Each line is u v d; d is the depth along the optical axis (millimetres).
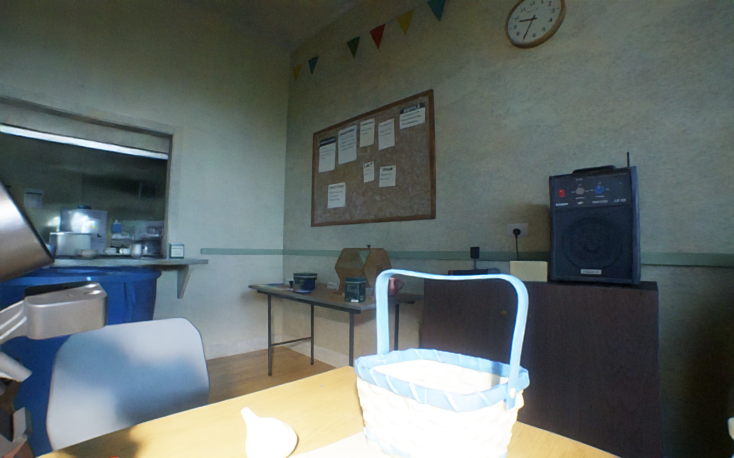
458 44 1952
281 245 3290
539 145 1611
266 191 3176
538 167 1616
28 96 1905
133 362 809
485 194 1829
